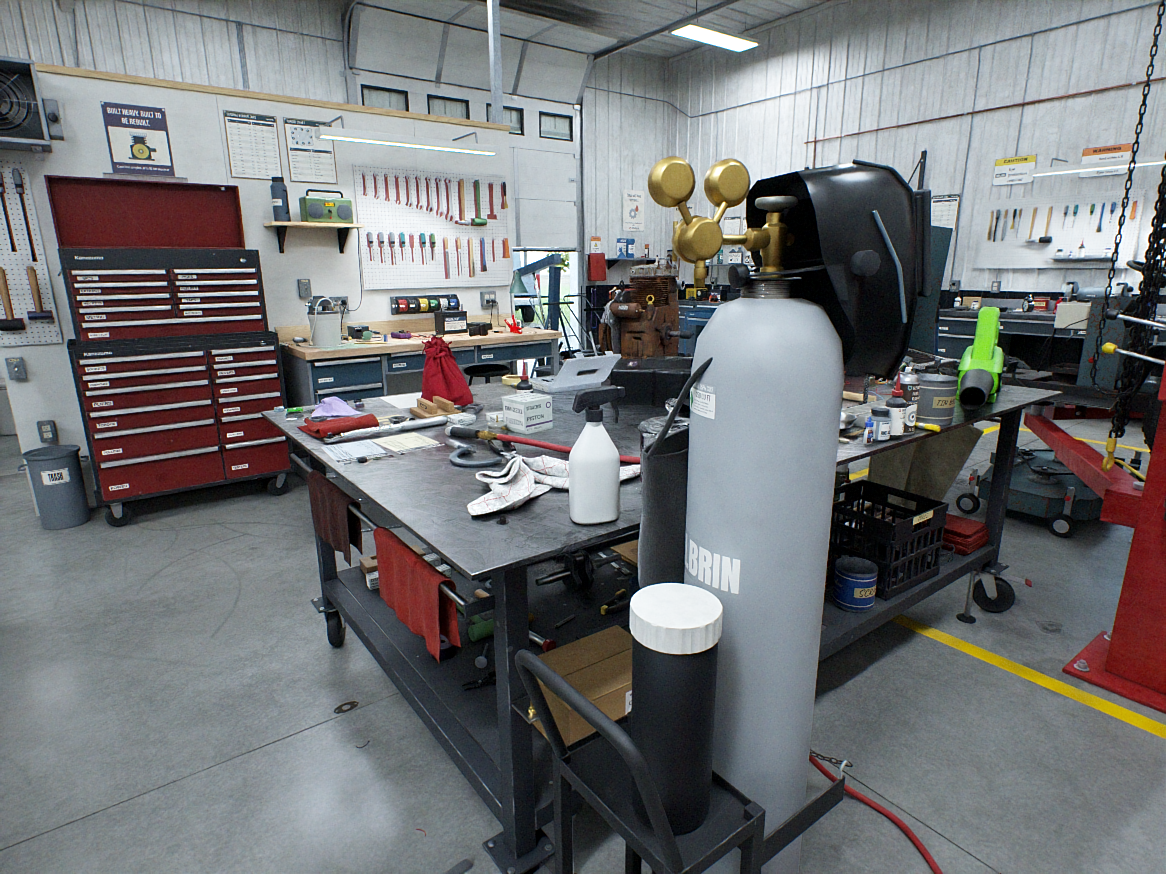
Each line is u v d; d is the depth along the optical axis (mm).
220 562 3171
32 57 5683
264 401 3892
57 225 3527
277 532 3524
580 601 2180
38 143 3238
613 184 9593
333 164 4307
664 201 905
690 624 893
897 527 2106
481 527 1225
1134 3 5554
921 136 7078
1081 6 5830
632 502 1347
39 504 3551
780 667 1033
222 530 3558
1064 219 6125
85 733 2011
